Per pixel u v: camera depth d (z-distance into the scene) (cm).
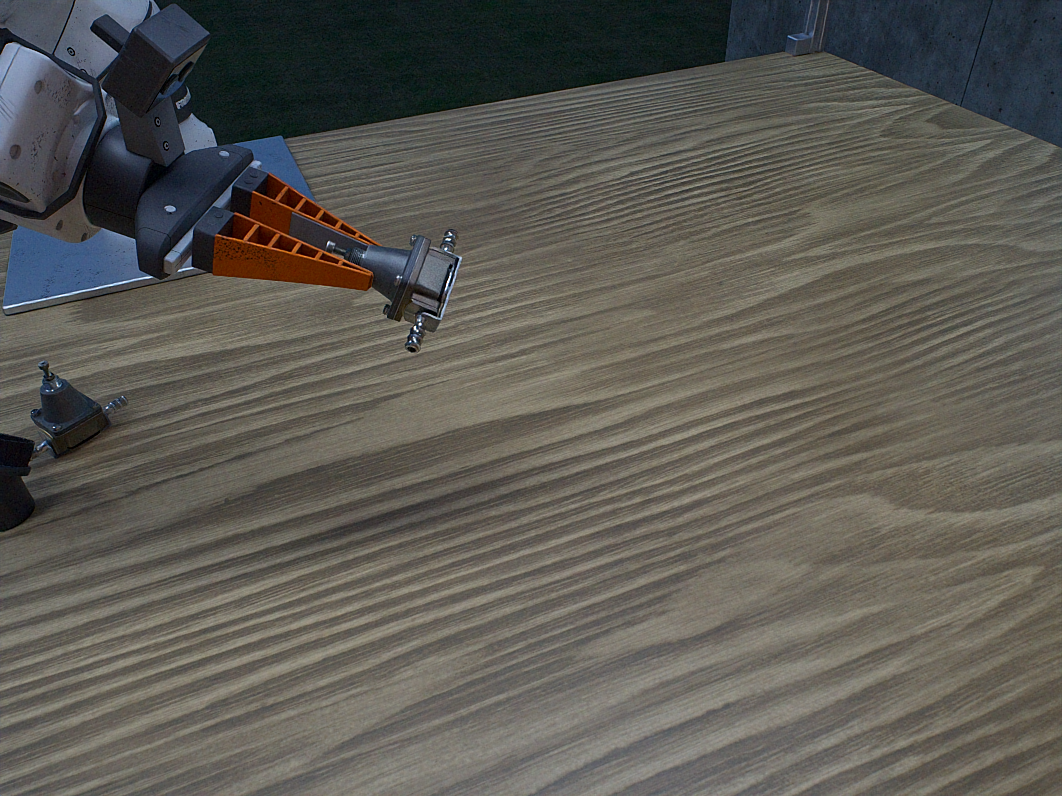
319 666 49.6
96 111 44.9
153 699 48.2
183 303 82.2
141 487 62.0
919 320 76.2
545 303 80.3
